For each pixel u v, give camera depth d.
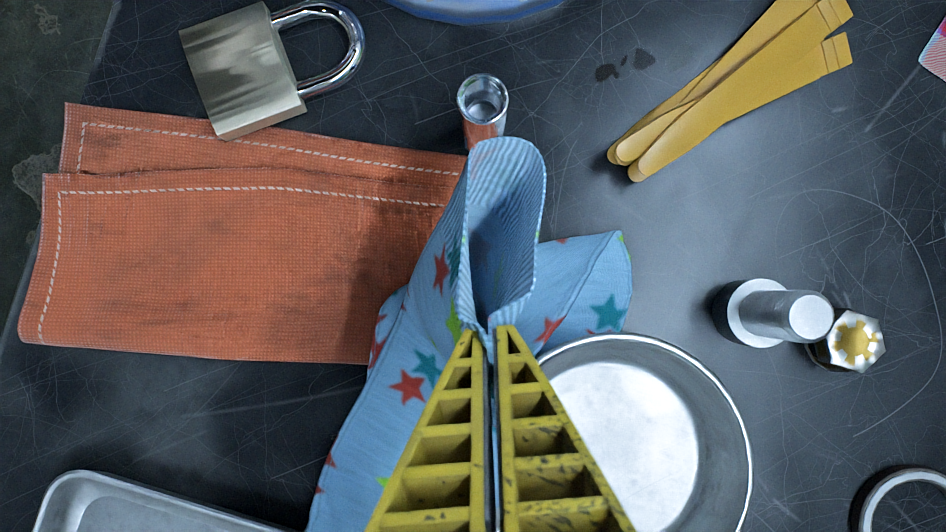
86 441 0.320
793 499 0.326
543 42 0.330
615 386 0.313
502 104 0.264
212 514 0.302
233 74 0.309
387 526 0.132
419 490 0.144
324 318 0.319
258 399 0.322
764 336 0.296
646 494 0.311
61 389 0.320
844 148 0.331
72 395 0.320
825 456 0.327
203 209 0.321
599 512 0.131
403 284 0.322
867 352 0.303
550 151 0.328
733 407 0.288
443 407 0.161
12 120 1.217
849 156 0.331
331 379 0.323
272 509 0.321
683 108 0.309
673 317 0.327
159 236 0.321
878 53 0.333
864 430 0.327
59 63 1.222
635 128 0.326
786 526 0.325
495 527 0.146
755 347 0.328
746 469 0.286
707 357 0.327
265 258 0.320
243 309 0.319
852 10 0.333
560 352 0.286
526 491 0.145
